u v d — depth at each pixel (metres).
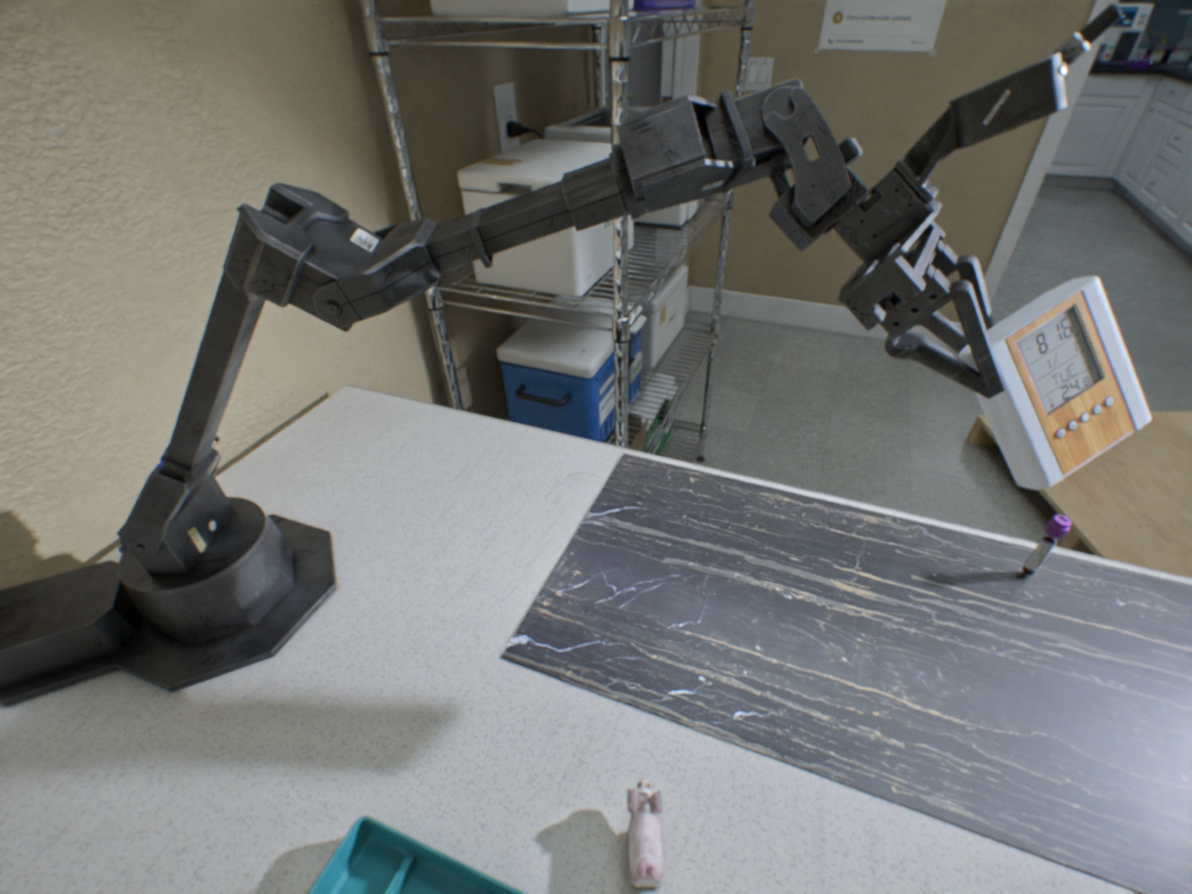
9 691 0.508
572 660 0.535
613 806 0.439
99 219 0.604
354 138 0.882
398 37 0.918
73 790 0.452
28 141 0.539
